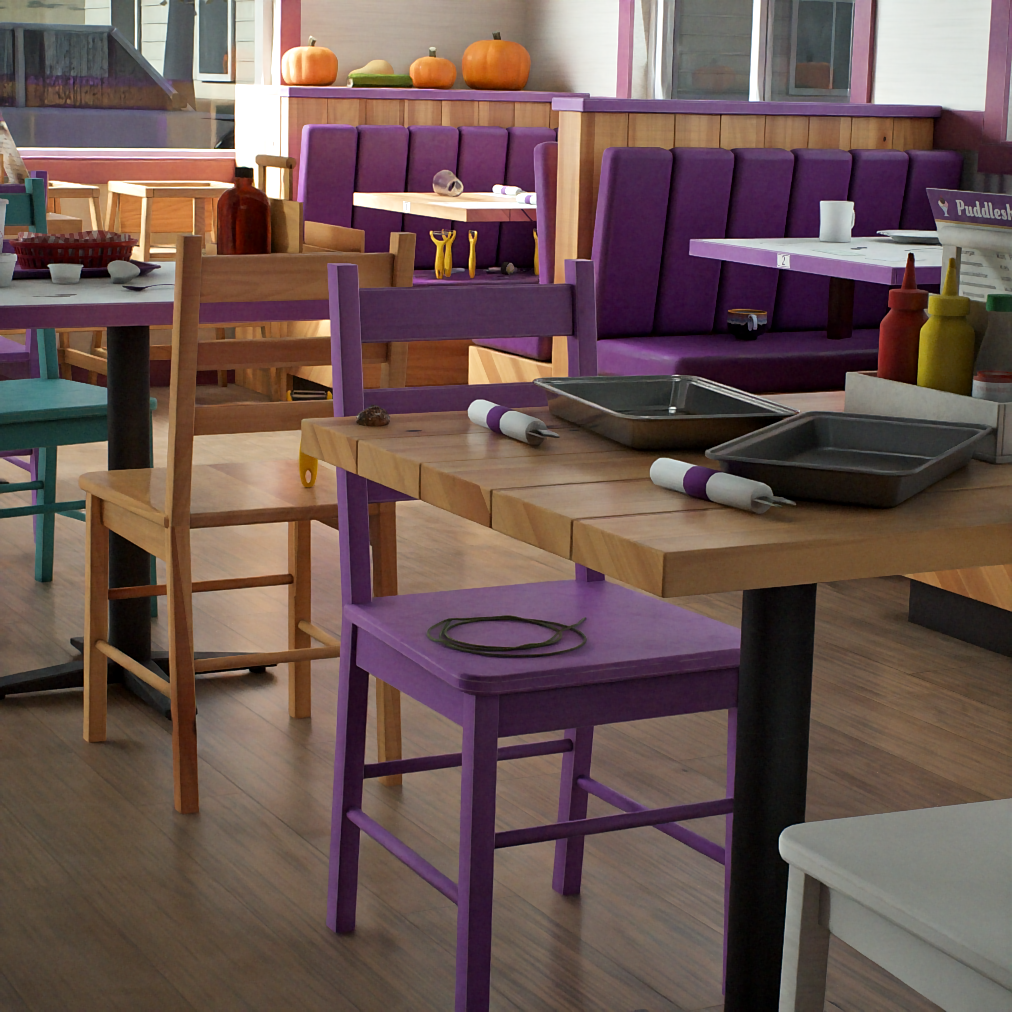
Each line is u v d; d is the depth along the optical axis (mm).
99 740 3816
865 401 2470
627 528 1914
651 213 5853
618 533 1892
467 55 8192
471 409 2453
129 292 3822
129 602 4111
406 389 2905
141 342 4034
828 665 4436
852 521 1969
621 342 5821
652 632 2762
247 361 3395
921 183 6223
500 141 7822
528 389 2987
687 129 6024
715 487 2023
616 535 1886
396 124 7803
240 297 3358
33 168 7736
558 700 2614
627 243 5850
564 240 5988
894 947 1918
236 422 3418
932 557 1947
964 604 4644
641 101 5915
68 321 3611
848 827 2053
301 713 3984
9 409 4423
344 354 2853
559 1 8290
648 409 2596
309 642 3965
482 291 2950
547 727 2613
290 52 7898
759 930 2379
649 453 2302
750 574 1861
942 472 2172
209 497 3563
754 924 2380
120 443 4057
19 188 5192
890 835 2034
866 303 6273
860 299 6259
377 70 8097
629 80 7868
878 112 6272
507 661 2608
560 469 2195
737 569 1854
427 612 2836
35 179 4837
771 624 2319
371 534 3615
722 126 6073
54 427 4488
